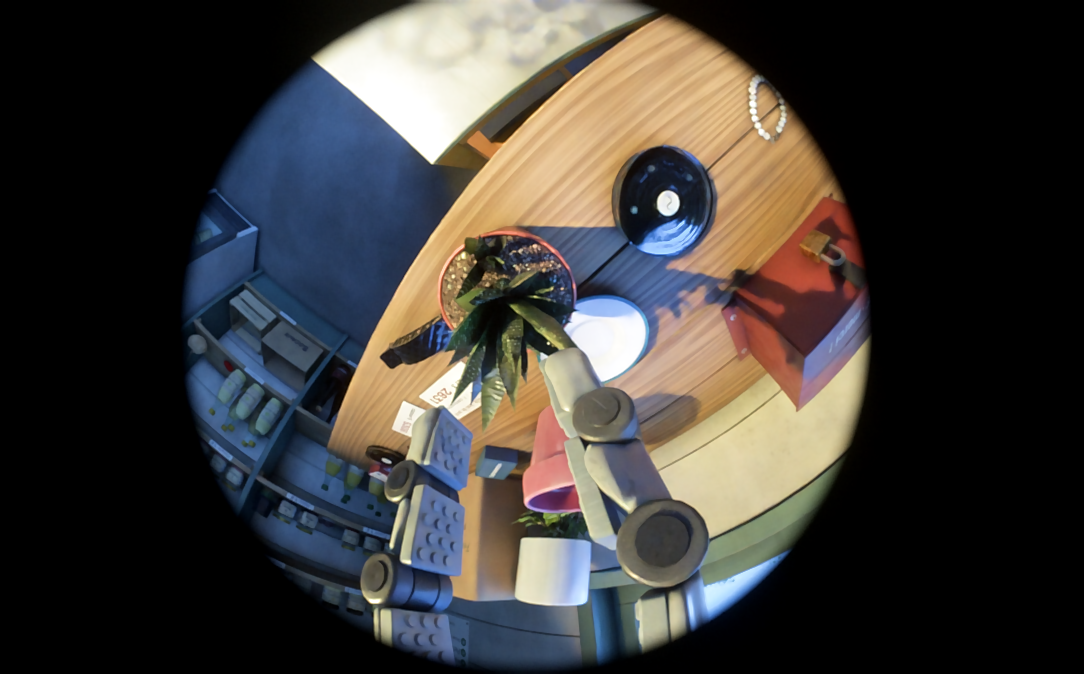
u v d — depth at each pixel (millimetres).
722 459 327
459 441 71
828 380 165
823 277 135
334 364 1222
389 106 175
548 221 194
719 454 337
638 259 213
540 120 146
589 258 213
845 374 192
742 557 211
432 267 213
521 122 667
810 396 177
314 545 645
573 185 176
